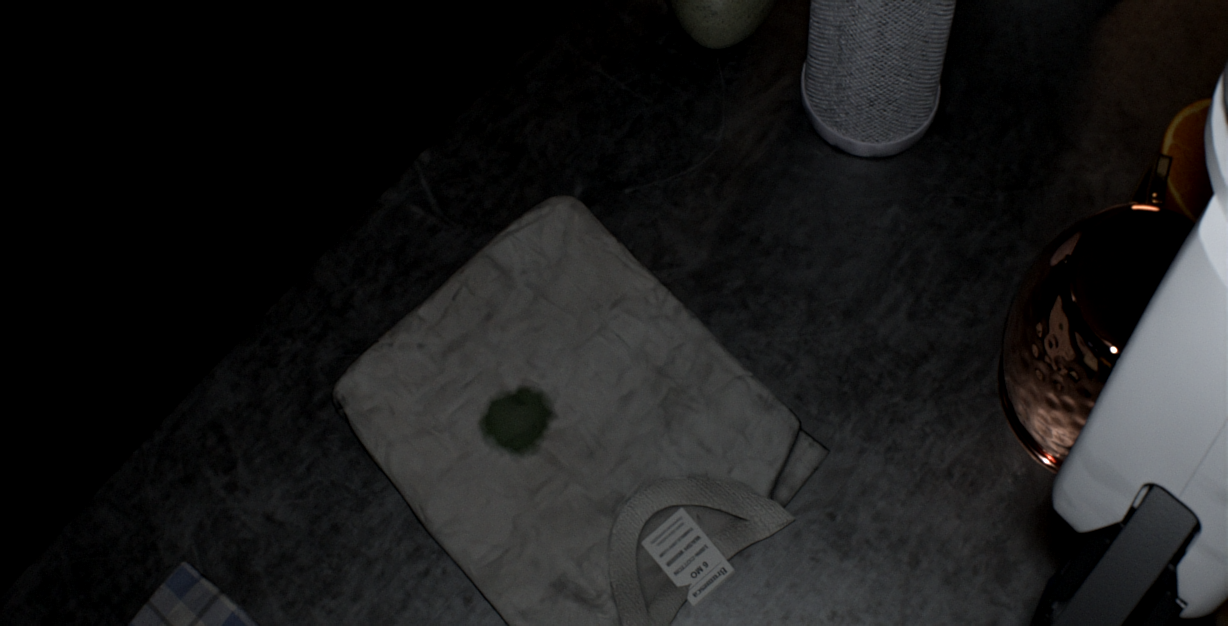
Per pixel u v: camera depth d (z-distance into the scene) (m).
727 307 0.582
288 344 0.594
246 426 0.579
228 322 1.631
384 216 0.617
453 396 0.565
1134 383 0.246
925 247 0.586
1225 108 0.231
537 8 1.789
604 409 0.557
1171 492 0.252
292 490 0.565
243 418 0.581
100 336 1.640
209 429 0.580
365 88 1.759
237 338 0.599
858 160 0.607
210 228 1.691
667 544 0.532
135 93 1.797
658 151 0.618
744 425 0.546
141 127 1.771
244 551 0.555
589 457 0.551
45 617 0.549
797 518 0.540
